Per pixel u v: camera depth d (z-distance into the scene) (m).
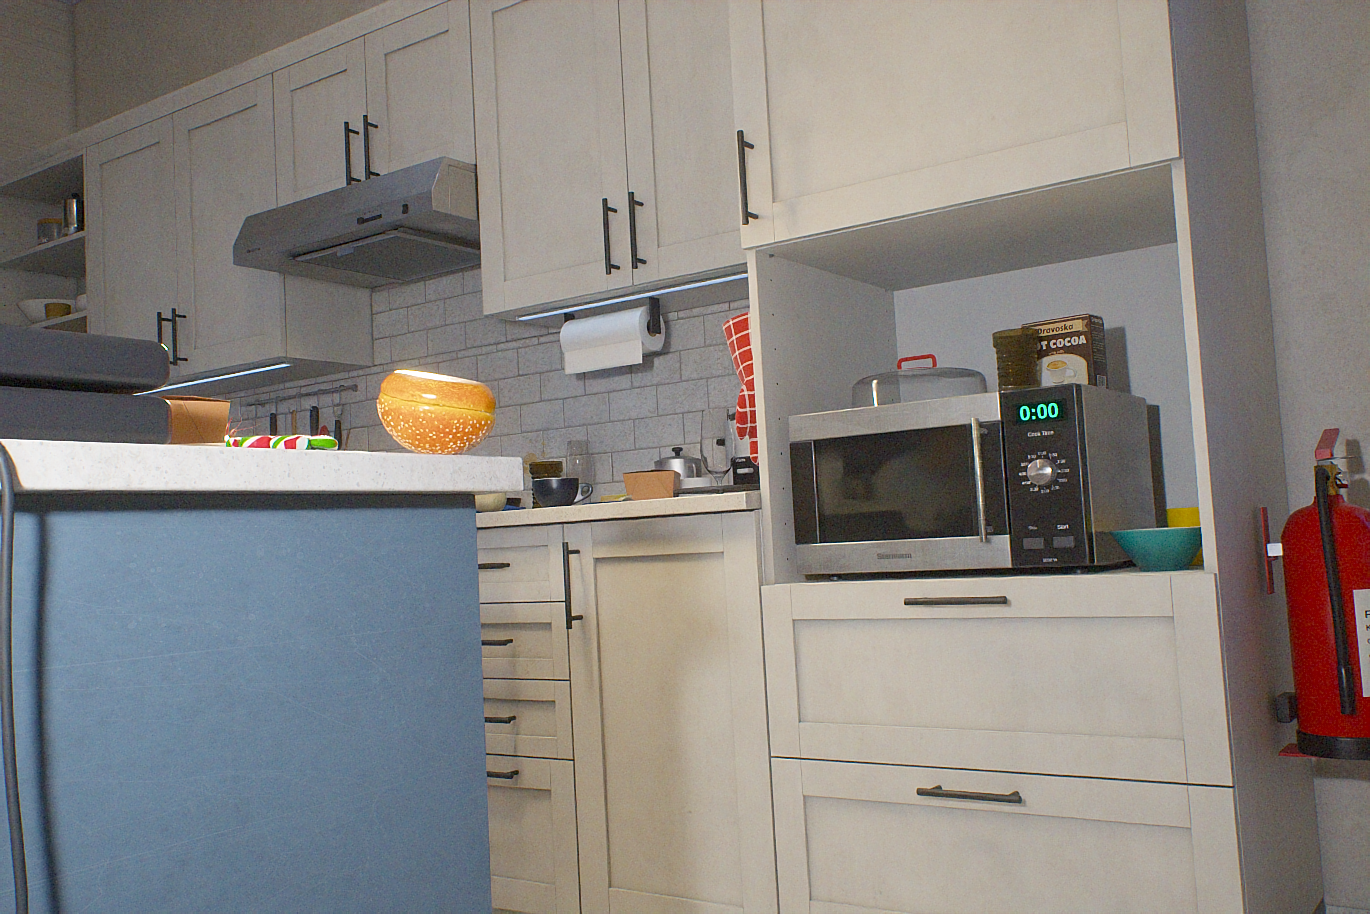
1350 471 2.240
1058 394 1.973
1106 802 1.869
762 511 2.250
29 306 4.320
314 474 0.913
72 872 0.777
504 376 3.418
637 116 2.767
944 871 2.021
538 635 2.533
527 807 2.537
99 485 0.780
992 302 2.610
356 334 3.682
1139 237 2.341
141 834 0.815
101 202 4.010
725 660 2.272
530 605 2.537
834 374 2.484
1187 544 1.904
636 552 2.386
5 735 0.711
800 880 2.162
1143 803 1.839
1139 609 1.849
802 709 2.178
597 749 2.427
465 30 3.082
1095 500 1.986
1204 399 1.828
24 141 4.558
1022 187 1.969
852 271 2.504
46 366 0.812
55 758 0.774
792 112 2.223
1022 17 1.985
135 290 3.892
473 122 3.059
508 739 2.561
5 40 4.534
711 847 2.279
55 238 4.411
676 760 2.329
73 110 4.720
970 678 2.004
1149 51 1.863
